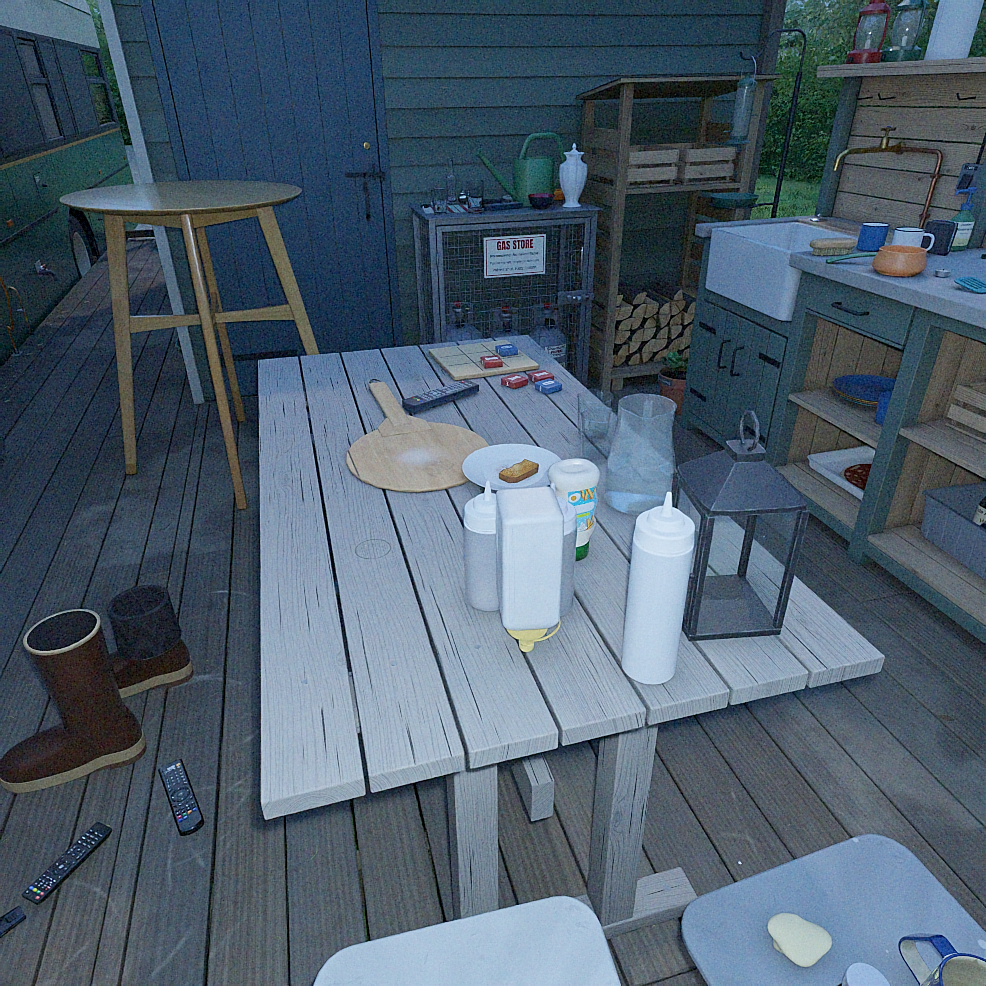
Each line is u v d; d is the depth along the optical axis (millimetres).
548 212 3278
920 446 2256
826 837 1553
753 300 2722
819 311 2406
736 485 902
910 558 2237
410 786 1668
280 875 1488
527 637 939
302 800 792
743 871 1487
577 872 1486
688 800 1632
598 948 920
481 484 1349
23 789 1668
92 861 1526
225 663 2058
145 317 2763
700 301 3090
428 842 1571
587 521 1127
